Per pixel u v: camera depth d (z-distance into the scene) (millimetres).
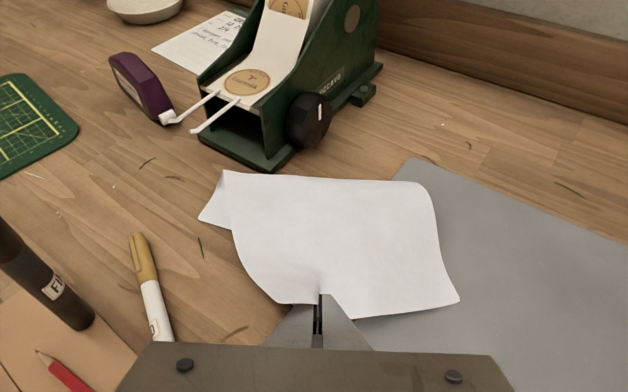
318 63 352
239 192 304
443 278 283
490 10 397
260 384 136
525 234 306
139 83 382
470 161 361
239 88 335
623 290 273
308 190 304
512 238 304
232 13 562
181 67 481
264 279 244
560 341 253
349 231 275
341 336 193
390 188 305
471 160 362
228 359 149
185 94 445
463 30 416
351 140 385
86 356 259
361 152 374
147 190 354
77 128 410
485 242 303
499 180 345
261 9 365
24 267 211
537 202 328
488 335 258
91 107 437
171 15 559
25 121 421
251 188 308
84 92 456
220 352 153
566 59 376
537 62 393
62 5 609
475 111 406
